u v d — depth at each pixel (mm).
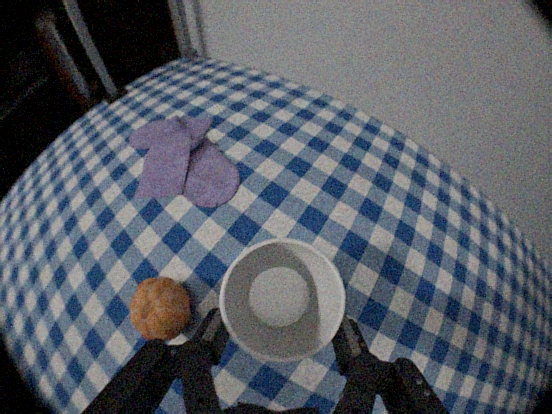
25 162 869
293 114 298
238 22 293
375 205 226
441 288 179
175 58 1540
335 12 205
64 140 238
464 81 175
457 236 216
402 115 284
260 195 216
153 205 196
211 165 228
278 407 114
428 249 203
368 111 321
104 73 251
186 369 53
